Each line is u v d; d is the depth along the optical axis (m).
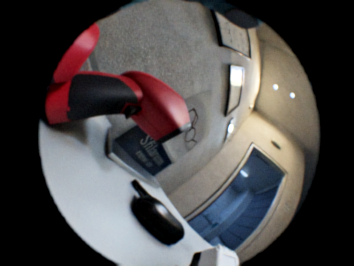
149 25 0.087
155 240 0.051
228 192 3.157
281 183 0.472
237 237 0.623
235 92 0.523
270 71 0.687
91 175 0.051
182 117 0.122
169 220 0.079
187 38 0.166
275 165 0.676
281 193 0.361
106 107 0.054
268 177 1.323
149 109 0.091
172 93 0.117
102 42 0.054
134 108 0.080
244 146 1.015
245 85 0.616
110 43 0.073
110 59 0.105
